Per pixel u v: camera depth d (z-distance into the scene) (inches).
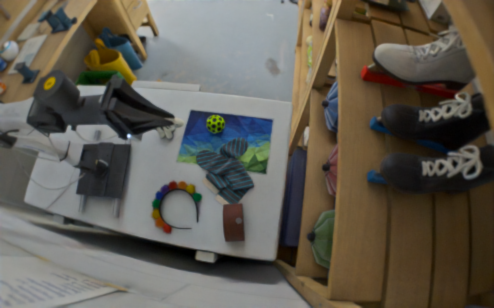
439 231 15.85
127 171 31.56
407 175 14.16
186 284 21.23
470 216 16.29
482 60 4.75
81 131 33.58
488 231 15.66
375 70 19.00
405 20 23.51
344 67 20.57
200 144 32.84
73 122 14.90
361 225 16.13
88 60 67.02
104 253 26.87
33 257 13.91
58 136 33.33
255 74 77.16
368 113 19.03
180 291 18.13
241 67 78.11
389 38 22.20
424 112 15.07
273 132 33.52
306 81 52.19
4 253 11.89
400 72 16.79
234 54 80.04
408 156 14.68
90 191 29.06
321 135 33.02
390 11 23.91
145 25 78.79
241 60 79.13
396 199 16.71
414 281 14.70
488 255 14.98
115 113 13.91
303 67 54.27
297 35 78.45
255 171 31.68
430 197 16.73
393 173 14.45
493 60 4.42
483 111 11.34
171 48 81.34
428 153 18.42
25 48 39.12
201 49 80.92
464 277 14.54
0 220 22.42
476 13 5.13
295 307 18.29
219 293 20.05
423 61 15.88
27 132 17.54
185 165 31.90
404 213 16.36
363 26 22.63
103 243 35.81
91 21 63.20
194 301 16.05
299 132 50.58
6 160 45.86
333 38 25.83
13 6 35.75
